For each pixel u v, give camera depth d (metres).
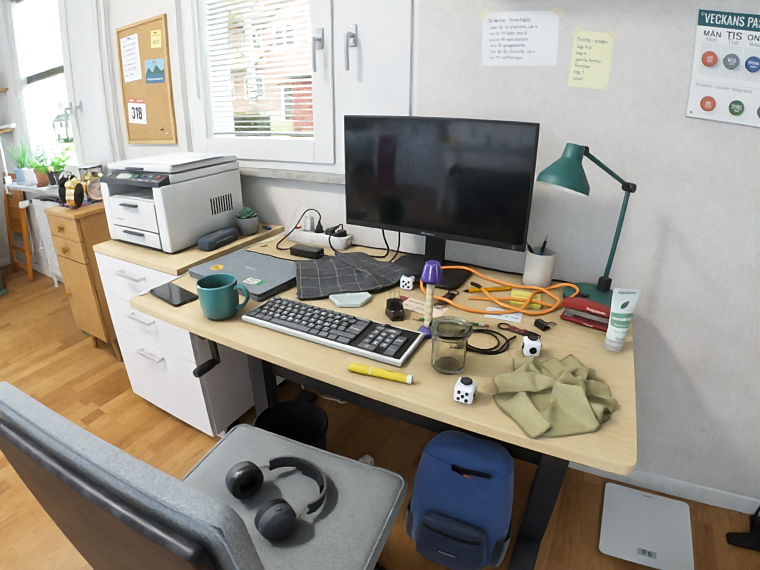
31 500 1.232
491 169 1.041
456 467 1.001
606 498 1.290
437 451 1.034
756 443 1.106
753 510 1.162
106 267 1.467
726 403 1.121
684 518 1.177
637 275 1.141
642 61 0.947
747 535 1.087
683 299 1.098
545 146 1.142
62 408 1.691
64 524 0.507
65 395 1.775
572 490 1.360
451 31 1.143
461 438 1.041
